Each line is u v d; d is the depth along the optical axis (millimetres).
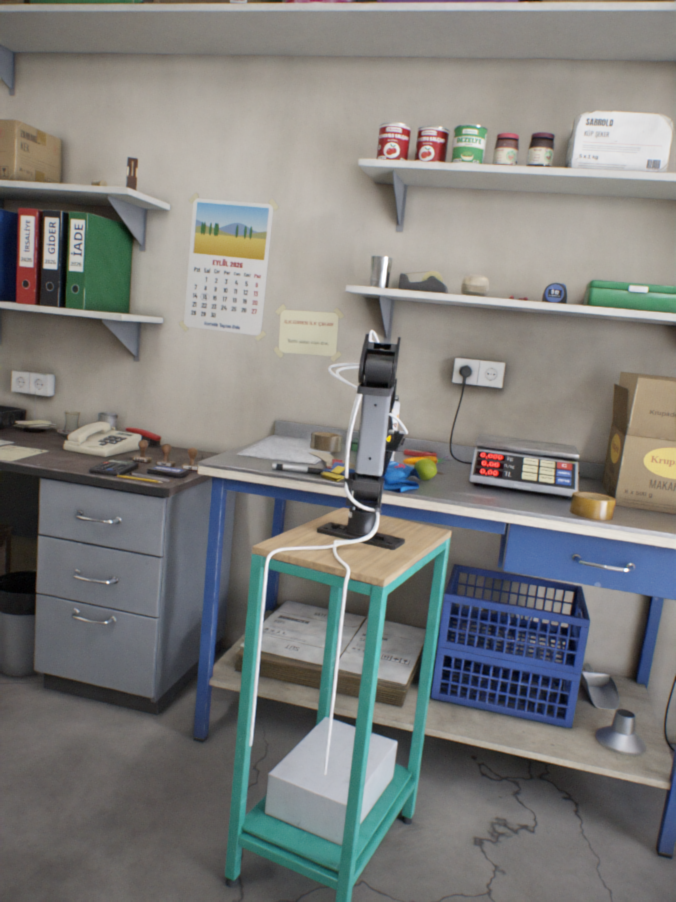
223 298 2594
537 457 2091
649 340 2268
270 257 2531
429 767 2149
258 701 2422
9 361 2850
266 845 1576
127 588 2181
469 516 1862
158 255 2633
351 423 1556
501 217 2324
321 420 2569
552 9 1900
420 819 1914
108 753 2059
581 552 1807
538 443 2228
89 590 2215
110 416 2666
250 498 2679
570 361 2334
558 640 2235
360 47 2284
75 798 1859
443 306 2409
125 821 1795
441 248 2384
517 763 2215
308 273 2505
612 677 2413
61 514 2202
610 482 2095
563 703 2183
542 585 2295
